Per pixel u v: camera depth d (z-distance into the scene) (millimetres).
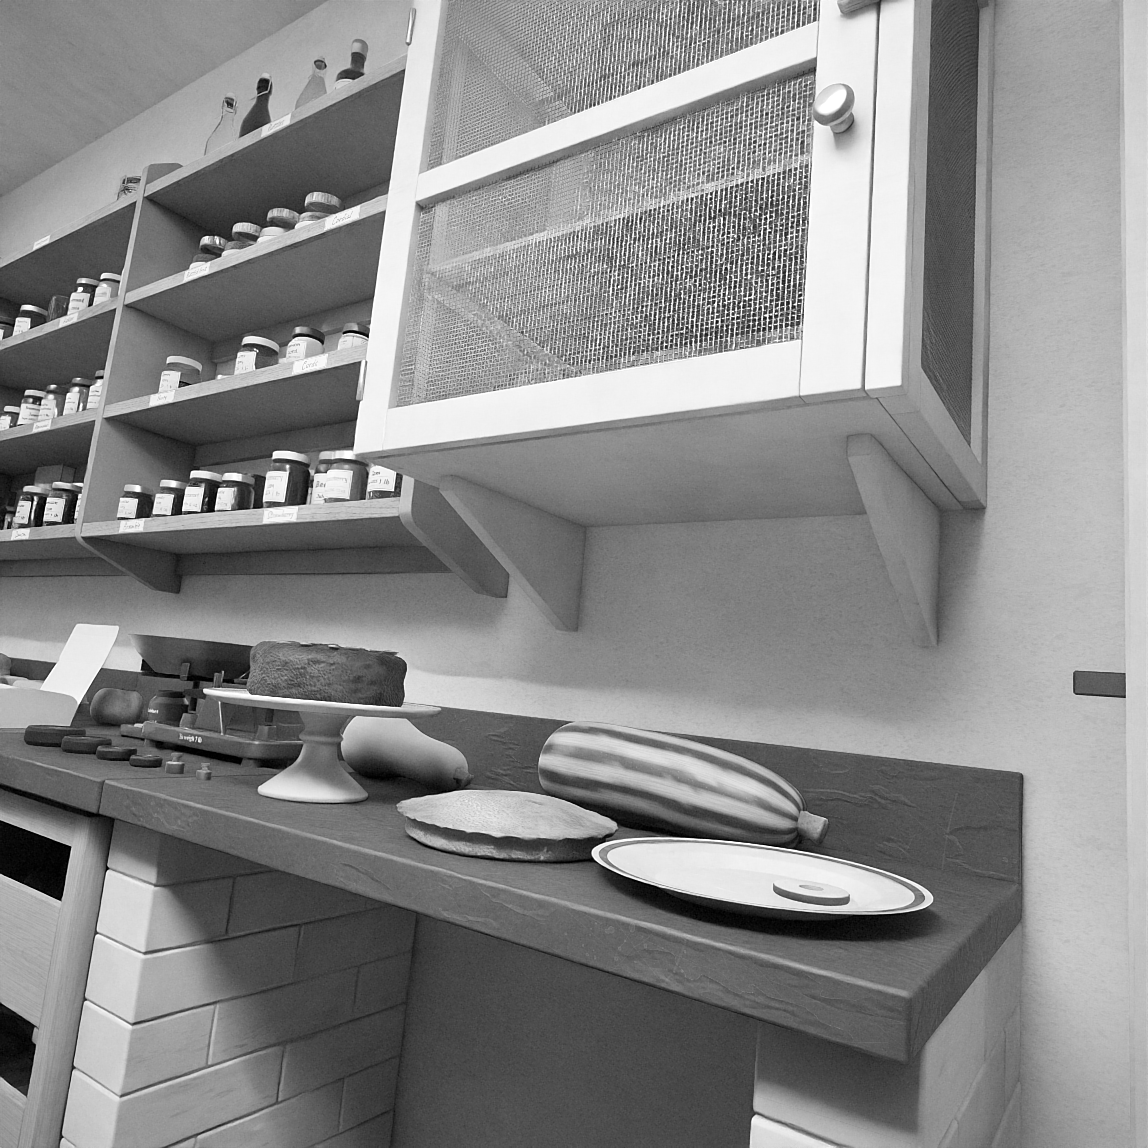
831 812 973
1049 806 875
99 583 2081
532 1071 1159
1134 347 737
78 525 1702
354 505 1232
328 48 1929
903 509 835
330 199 1641
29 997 1035
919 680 968
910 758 959
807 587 1063
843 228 683
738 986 523
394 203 1025
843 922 618
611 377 790
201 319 1817
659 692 1154
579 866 732
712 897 580
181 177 1726
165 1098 981
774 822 869
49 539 1785
